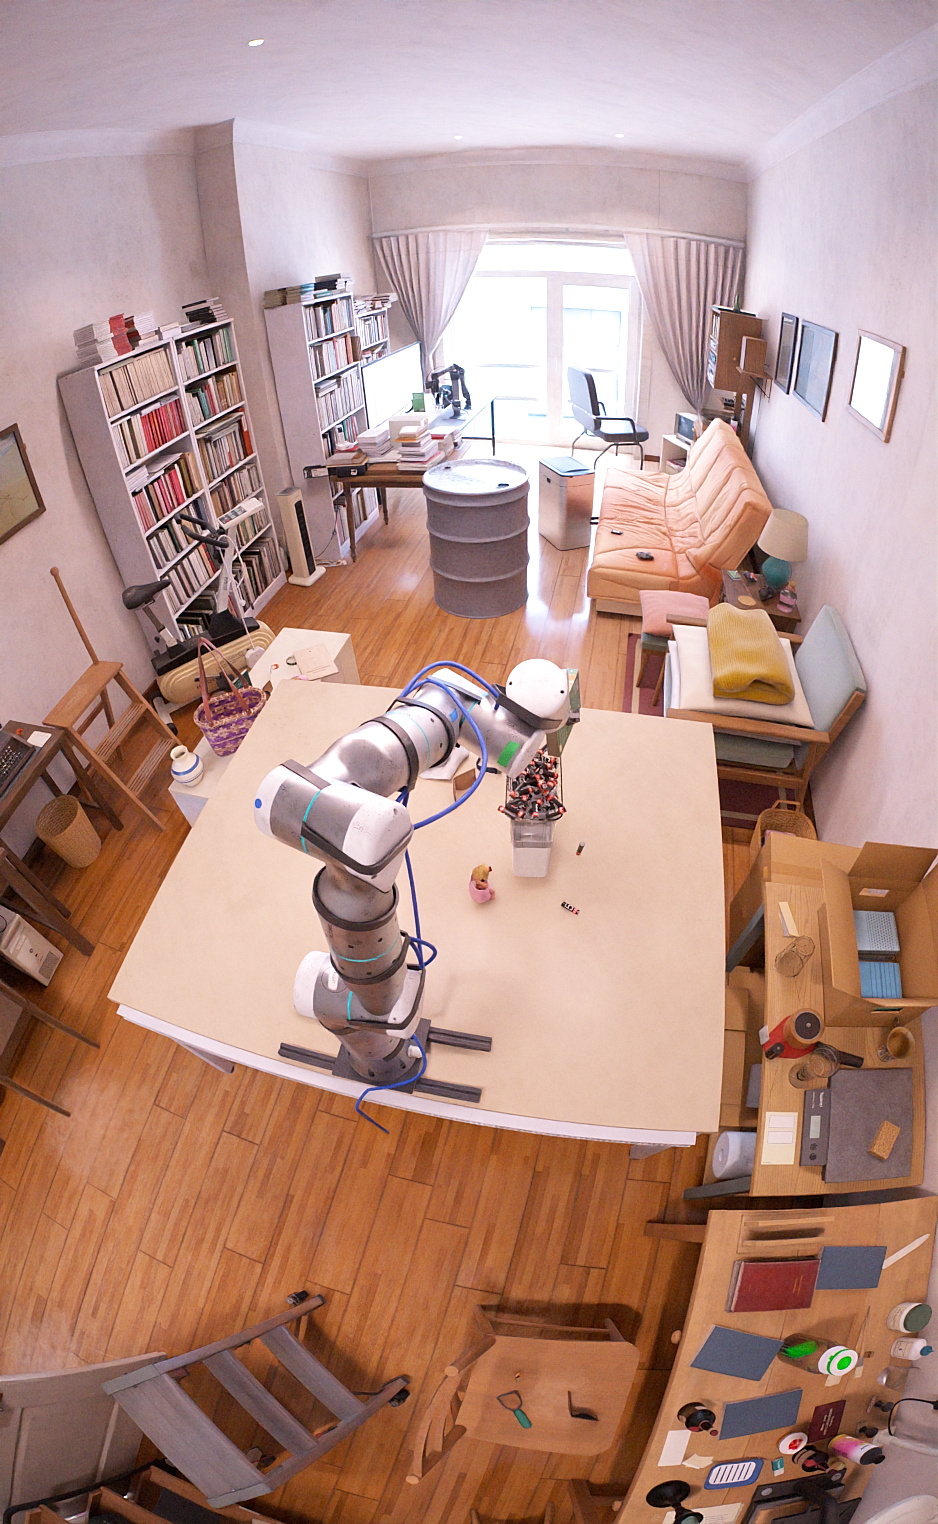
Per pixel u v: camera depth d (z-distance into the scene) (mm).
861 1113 1063
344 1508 656
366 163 3716
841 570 2397
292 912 1512
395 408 5053
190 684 3156
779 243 2803
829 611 2343
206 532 3208
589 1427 742
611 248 4334
